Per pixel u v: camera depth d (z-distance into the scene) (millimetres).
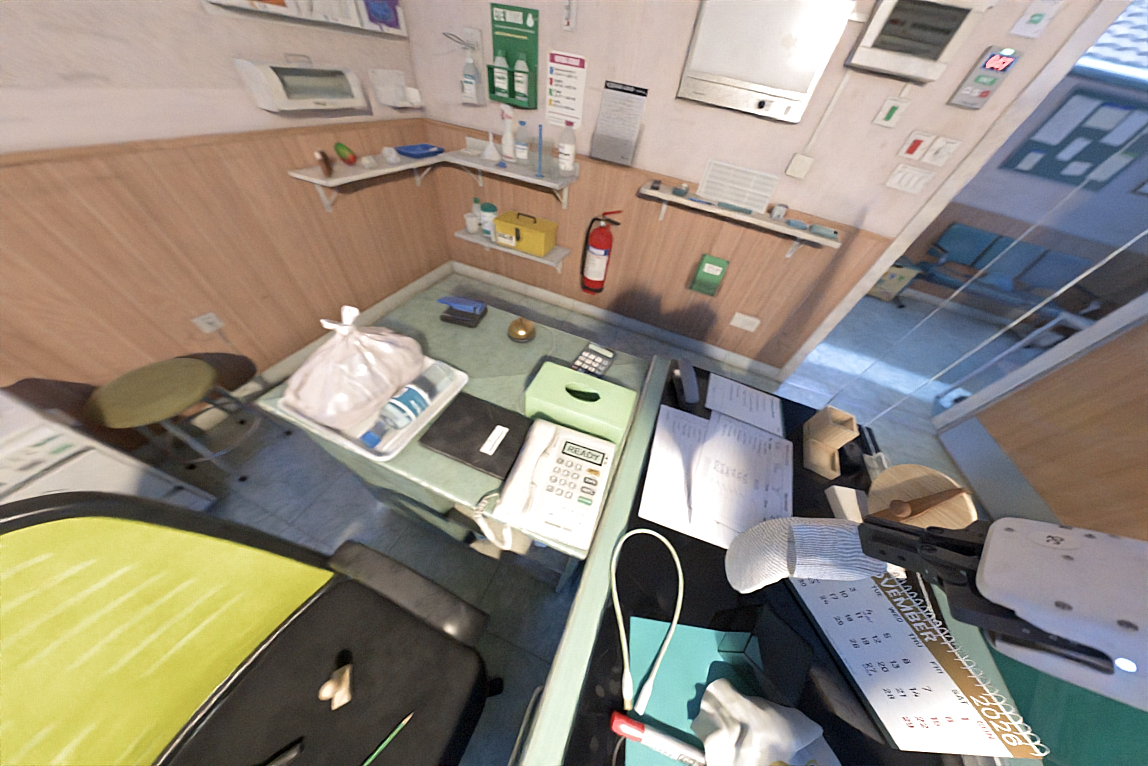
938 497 465
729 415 752
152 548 377
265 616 519
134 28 790
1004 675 629
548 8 1233
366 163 1339
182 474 1134
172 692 430
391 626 624
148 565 380
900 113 1089
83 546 327
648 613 456
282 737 499
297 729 508
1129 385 1202
